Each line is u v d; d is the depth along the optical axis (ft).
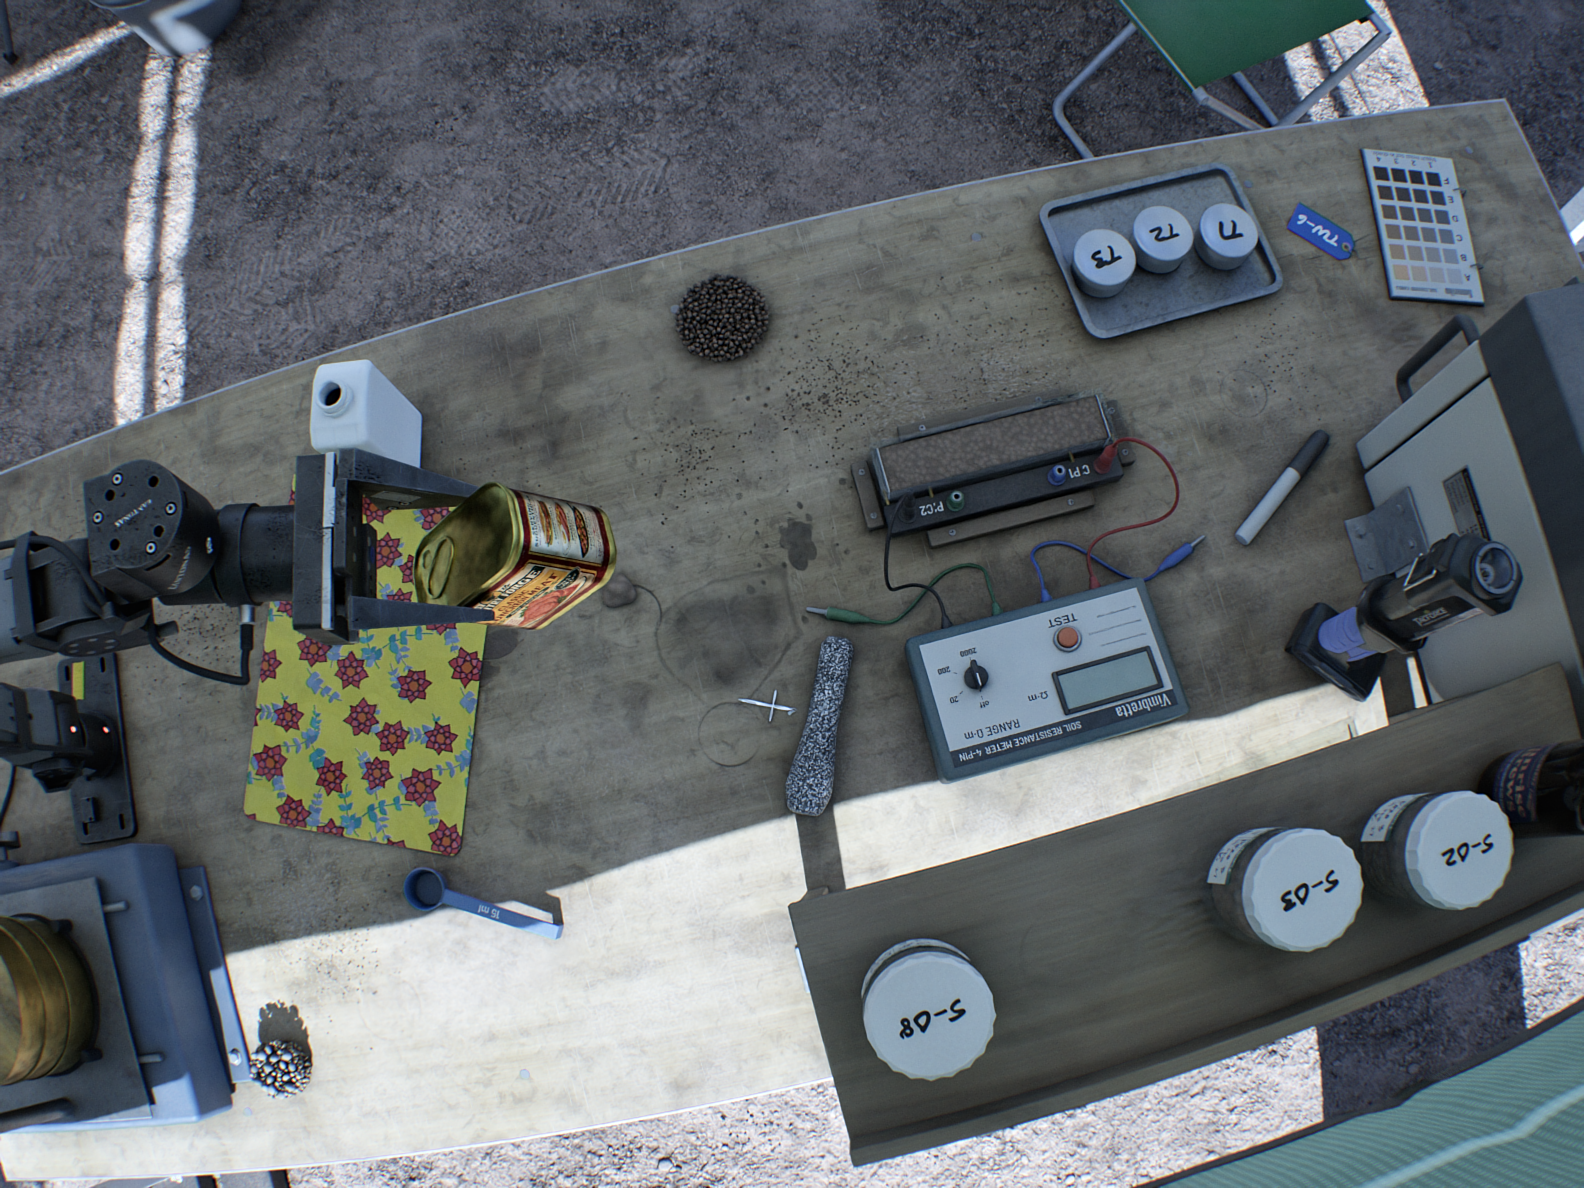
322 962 3.439
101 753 3.469
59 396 6.709
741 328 3.752
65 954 3.059
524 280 6.707
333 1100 3.349
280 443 3.780
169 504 1.984
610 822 3.506
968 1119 2.285
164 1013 3.135
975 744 3.298
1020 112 6.825
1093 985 2.431
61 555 2.142
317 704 3.596
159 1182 5.527
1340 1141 2.153
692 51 6.984
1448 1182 1.663
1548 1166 1.544
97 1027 3.081
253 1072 3.271
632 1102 3.335
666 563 3.654
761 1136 5.742
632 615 3.626
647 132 6.872
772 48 6.968
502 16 7.106
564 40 7.042
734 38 6.993
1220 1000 2.411
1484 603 2.444
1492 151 3.867
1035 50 6.914
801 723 3.546
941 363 3.751
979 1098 2.391
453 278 6.729
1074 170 3.876
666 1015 3.386
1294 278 3.777
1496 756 2.487
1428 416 3.093
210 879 3.499
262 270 6.802
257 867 3.504
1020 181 3.872
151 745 3.591
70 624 2.132
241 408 3.812
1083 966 2.440
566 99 6.946
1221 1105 5.677
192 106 7.101
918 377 3.744
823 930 2.476
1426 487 3.191
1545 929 5.583
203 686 3.625
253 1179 5.536
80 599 2.131
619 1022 3.385
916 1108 2.392
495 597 2.432
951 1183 5.657
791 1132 5.742
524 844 3.499
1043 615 3.435
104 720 3.562
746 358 3.775
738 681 3.577
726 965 3.412
